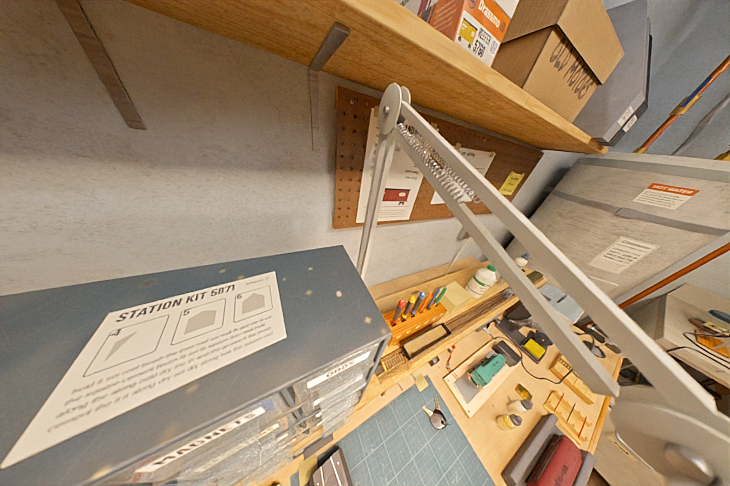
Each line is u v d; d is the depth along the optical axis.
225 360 0.120
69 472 0.077
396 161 0.423
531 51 0.261
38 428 0.085
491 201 0.105
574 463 0.342
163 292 0.158
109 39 0.188
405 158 0.430
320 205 0.421
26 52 0.173
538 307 0.091
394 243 0.656
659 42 0.691
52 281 0.279
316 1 0.132
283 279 0.193
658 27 0.631
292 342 0.138
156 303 0.146
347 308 0.173
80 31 0.177
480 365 0.493
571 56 0.283
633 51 0.403
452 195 0.122
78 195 0.241
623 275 0.733
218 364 0.117
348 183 0.399
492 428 0.414
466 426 0.410
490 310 0.568
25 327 0.120
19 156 0.204
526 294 0.095
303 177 0.365
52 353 0.110
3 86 0.177
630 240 0.675
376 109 0.333
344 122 0.322
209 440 0.110
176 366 0.113
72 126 0.208
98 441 0.085
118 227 0.278
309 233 0.453
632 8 0.397
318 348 0.137
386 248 0.651
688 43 0.762
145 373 0.108
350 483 0.303
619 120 0.442
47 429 0.085
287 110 0.290
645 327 0.750
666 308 0.767
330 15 0.145
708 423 0.060
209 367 0.115
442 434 0.390
